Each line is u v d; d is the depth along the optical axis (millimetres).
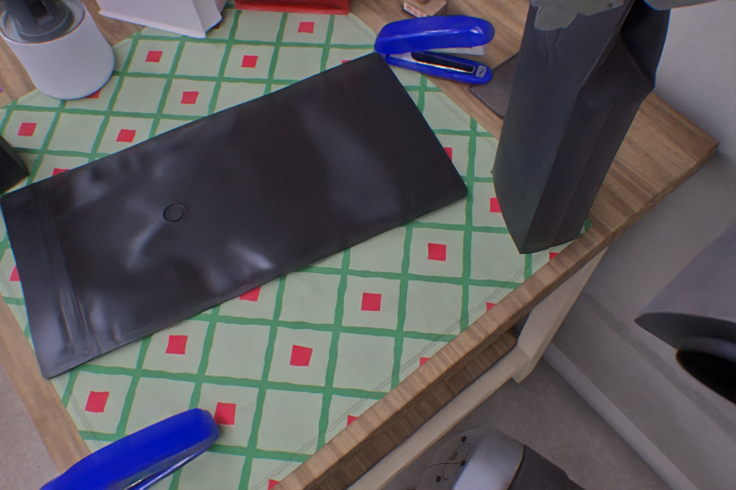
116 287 533
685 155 581
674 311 154
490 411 1236
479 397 1079
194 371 508
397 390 494
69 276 536
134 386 505
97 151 613
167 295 532
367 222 557
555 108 397
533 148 450
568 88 372
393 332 515
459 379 1077
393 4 687
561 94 383
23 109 642
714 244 183
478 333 513
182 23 666
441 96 625
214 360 512
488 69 623
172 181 580
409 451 1044
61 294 529
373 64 634
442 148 584
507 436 551
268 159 588
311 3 678
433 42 594
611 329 988
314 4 684
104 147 615
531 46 414
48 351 513
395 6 685
